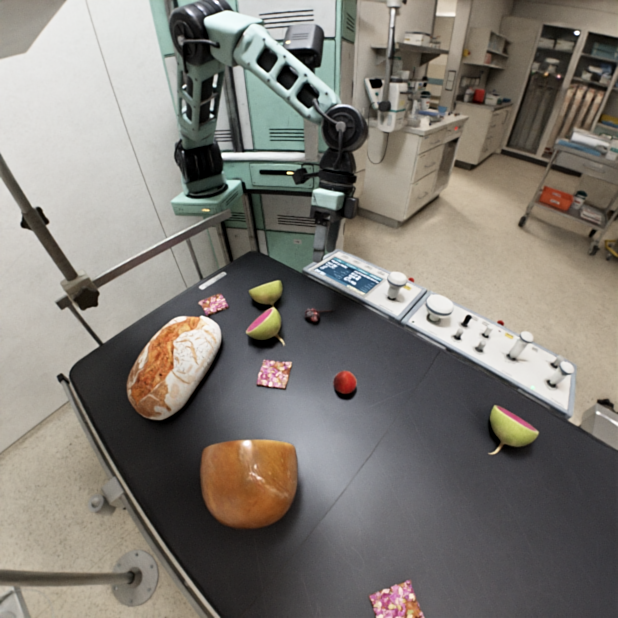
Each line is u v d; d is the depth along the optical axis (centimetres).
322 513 38.7
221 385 53.9
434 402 49.9
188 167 73.5
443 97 334.3
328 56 63.8
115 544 101.2
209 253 173.2
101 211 114.1
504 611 28.4
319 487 41.2
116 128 101.5
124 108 99.6
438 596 30.7
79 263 117.1
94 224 114.4
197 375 51.5
